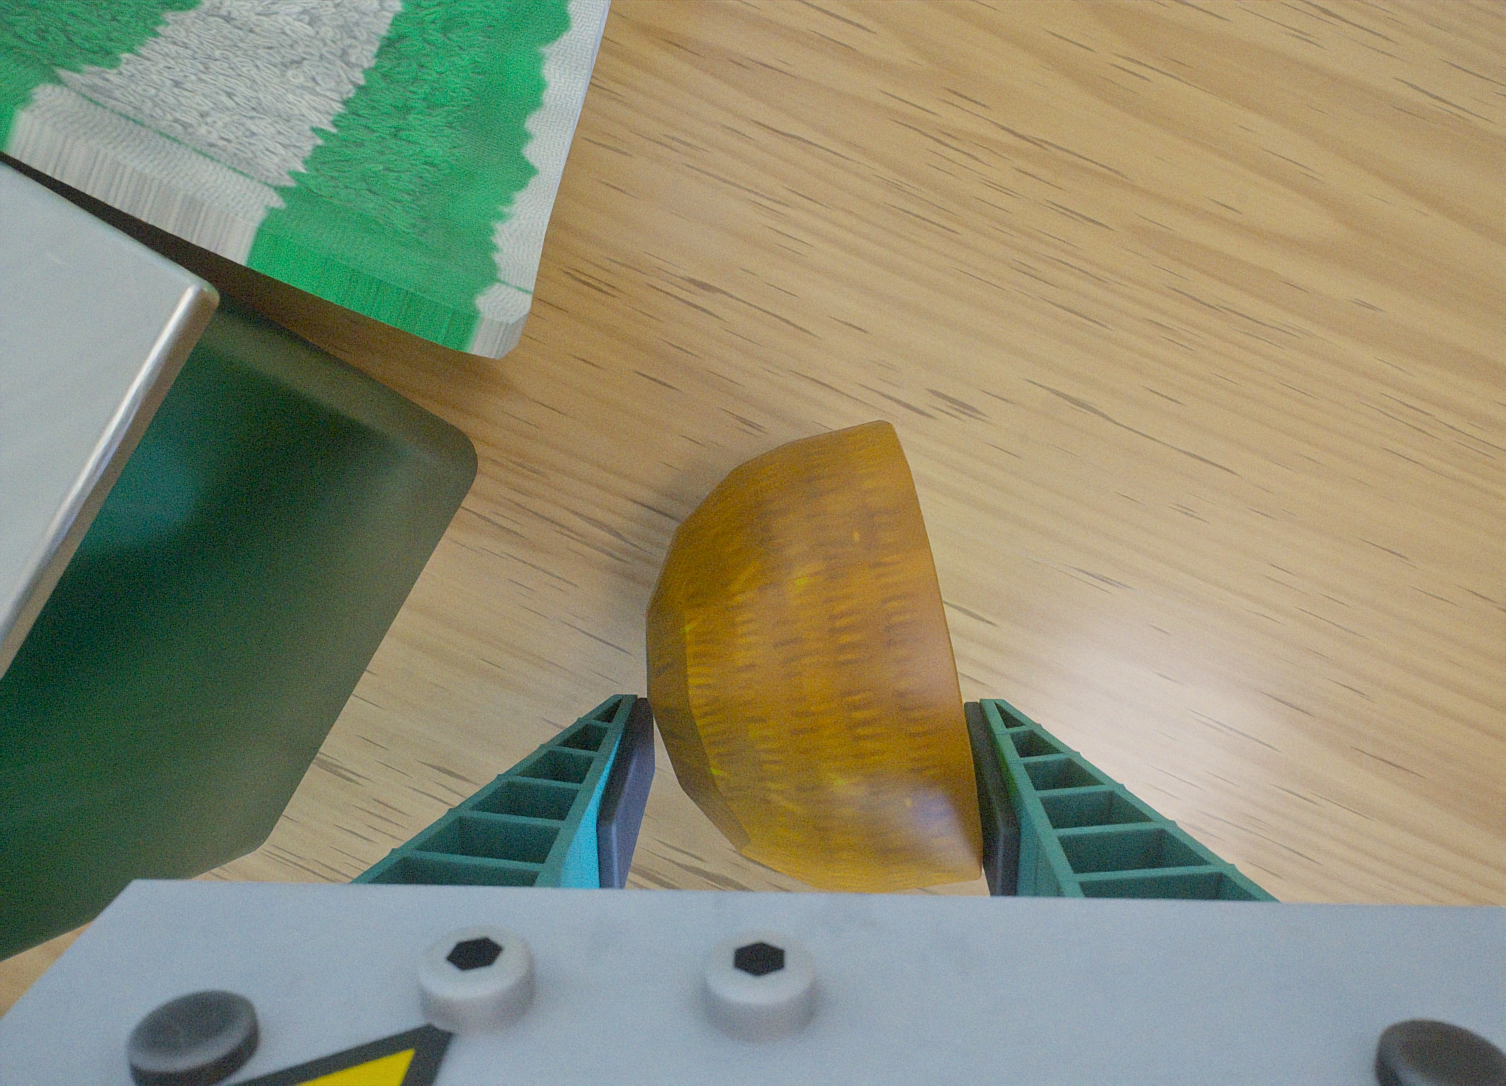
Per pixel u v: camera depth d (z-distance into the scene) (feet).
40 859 0.372
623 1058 0.198
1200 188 0.572
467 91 0.441
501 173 0.418
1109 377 0.571
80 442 0.287
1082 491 0.570
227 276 0.590
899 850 0.412
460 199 0.397
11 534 0.287
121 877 0.437
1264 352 0.568
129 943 0.229
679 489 0.578
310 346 0.452
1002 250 0.575
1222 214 0.571
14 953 0.393
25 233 0.289
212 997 0.204
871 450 0.429
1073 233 0.574
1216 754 0.563
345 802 0.580
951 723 0.392
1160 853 0.381
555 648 0.578
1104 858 0.378
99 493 0.293
